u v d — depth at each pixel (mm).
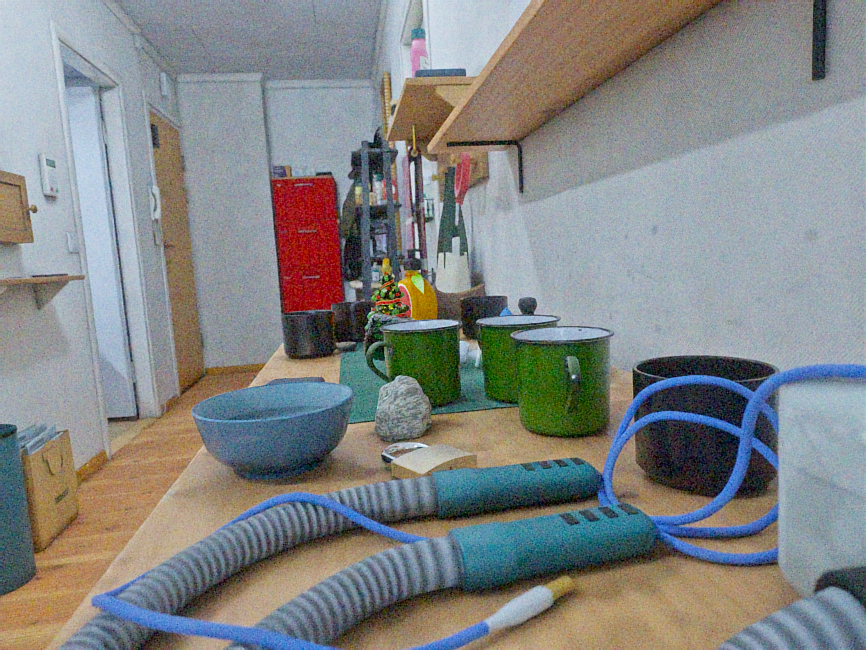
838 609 189
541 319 660
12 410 2136
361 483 420
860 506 204
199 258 4921
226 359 5039
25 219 2198
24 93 2387
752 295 532
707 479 359
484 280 1569
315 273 5113
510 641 241
